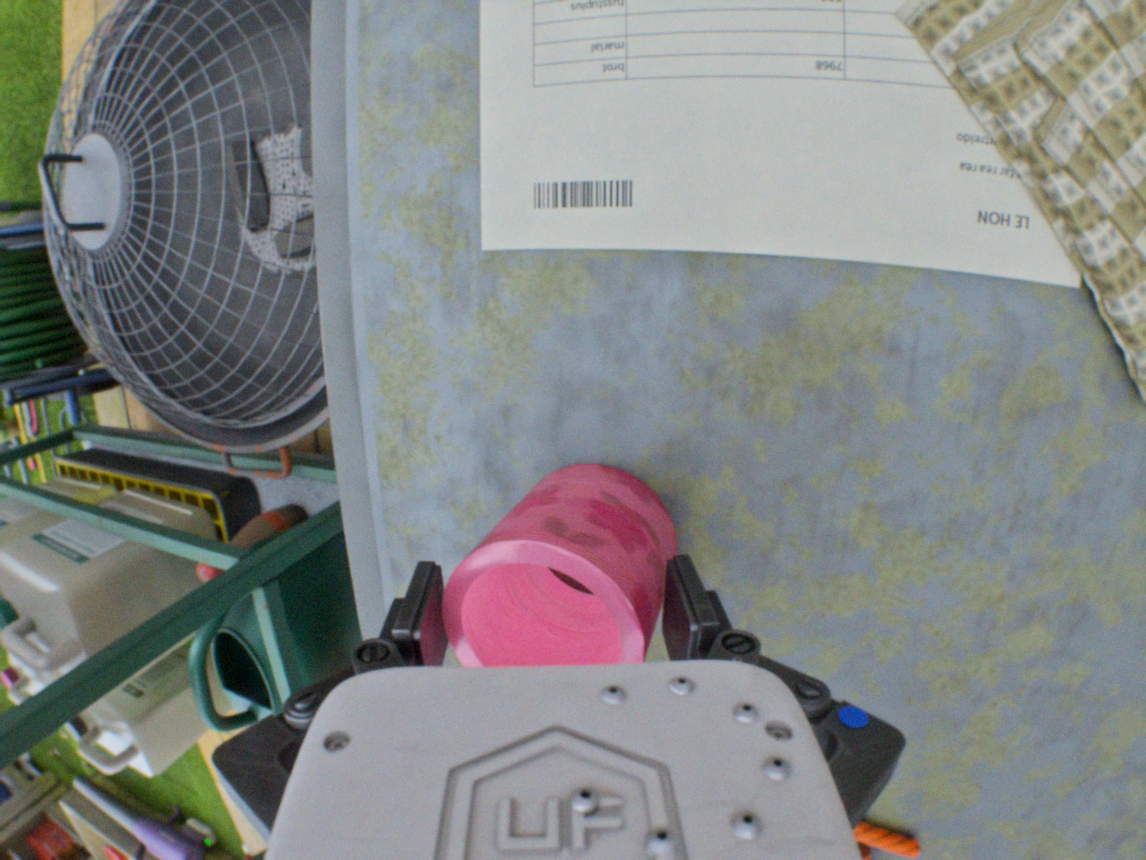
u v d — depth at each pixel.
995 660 0.195
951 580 0.193
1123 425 0.155
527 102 0.188
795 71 0.159
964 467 0.180
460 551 0.258
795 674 0.139
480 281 0.216
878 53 0.148
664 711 0.105
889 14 0.143
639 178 0.186
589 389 0.216
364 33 0.198
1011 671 0.194
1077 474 0.166
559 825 0.082
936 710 0.209
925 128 0.151
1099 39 0.112
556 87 0.184
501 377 0.226
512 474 0.237
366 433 0.255
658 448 0.215
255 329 0.675
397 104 0.204
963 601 0.193
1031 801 0.206
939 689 0.206
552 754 0.097
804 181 0.169
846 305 0.178
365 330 0.239
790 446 0.199
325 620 0.721
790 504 0.205
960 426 0.177
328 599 0.735
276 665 0.565
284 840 0.079
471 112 0.196
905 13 0.138
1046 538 0.176
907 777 0.223
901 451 0.186
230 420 0.538
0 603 0.622
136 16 0.481
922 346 0.174
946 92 0.145
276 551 0.551
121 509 0.782
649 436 0.215
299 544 0.582
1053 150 0.127
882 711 0.217
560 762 0.095
